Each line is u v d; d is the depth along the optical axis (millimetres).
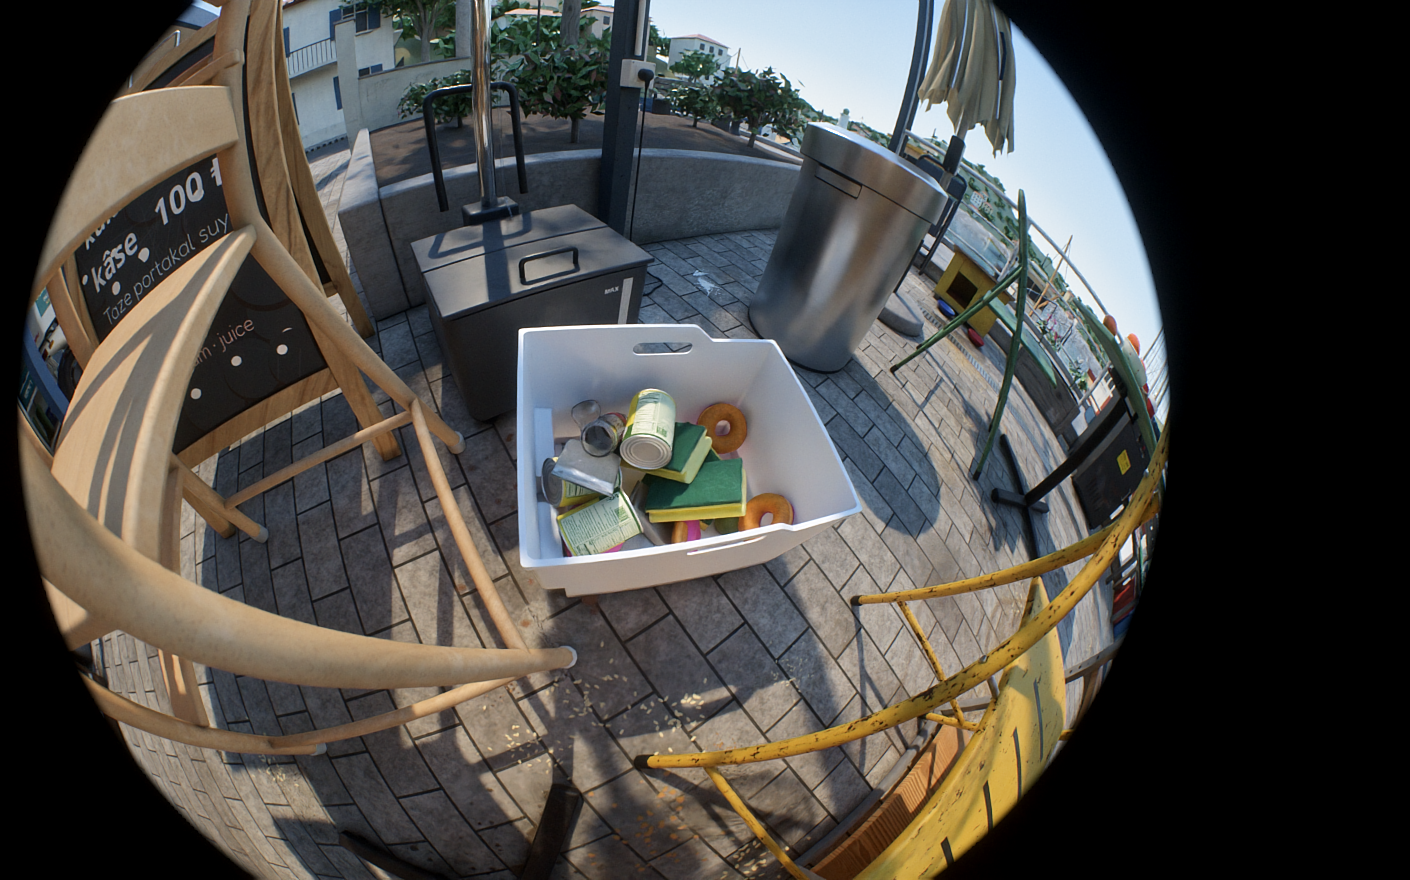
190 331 97
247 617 72
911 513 644
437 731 374
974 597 476
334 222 1529
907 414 853
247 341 385
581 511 472
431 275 545
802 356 897
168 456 69
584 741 392
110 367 73
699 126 2587
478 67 427
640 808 312
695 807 307
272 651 74
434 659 173
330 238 581
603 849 254
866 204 531
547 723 408
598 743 390
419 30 5387
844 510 396
